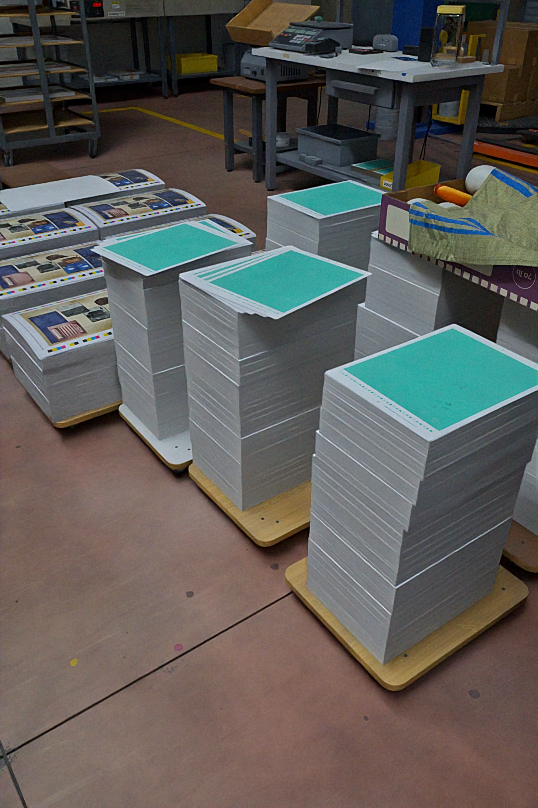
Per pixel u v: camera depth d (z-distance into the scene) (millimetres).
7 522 1669
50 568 1544
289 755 1185
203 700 1272
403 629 1226
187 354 1557
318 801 1121
